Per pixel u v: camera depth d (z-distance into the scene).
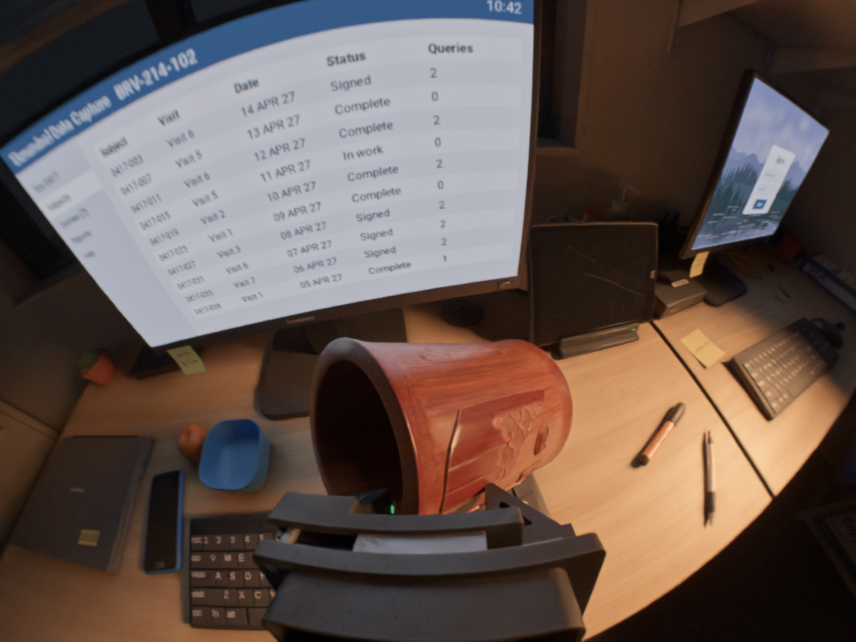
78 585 0.153
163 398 0.390
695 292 0.456
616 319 0.423
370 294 0.322
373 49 0.153
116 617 0.144
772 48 0.308
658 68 0.378
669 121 0.472
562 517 0.267
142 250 0.207
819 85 0.362
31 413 0.545
